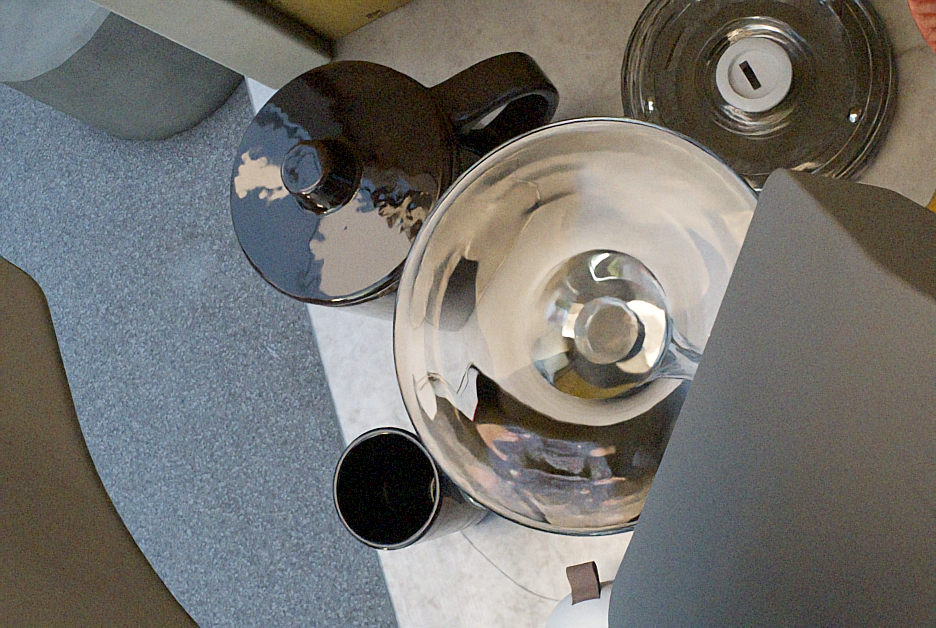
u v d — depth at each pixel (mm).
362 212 420
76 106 1517
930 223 104
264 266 437
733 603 110
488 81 430
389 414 506
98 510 52
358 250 420
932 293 87
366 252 419
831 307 97
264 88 553
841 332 95
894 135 436
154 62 1481
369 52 533
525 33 503
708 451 121
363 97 428
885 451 91
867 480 93
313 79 438
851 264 95
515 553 476
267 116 444
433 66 519
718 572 113
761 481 107
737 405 115
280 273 433
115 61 1442
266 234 437
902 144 434
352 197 422
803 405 100
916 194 430
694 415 127
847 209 103
